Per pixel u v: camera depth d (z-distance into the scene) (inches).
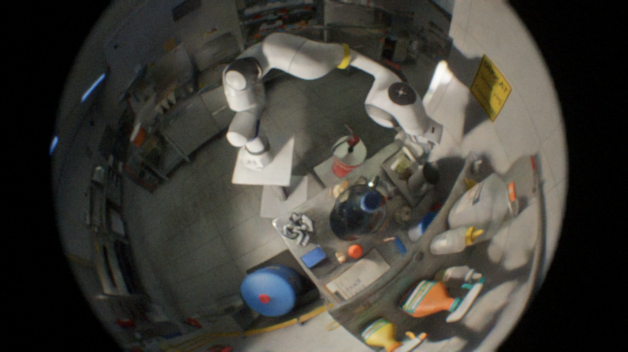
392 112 13.93
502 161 10.28
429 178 30.96
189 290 46.30
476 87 11.34
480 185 10.04
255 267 56.13
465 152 21.35
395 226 30.68
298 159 75.60
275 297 32.53
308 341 18.33
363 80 100.39
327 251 29.43
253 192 69.64
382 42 83.60
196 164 76.13
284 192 60.01
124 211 59.09
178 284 46.30
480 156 17.09
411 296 9.86
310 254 28.78
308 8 61.18
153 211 63.51
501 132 8.93
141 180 55.38
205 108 60.41
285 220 32.14
